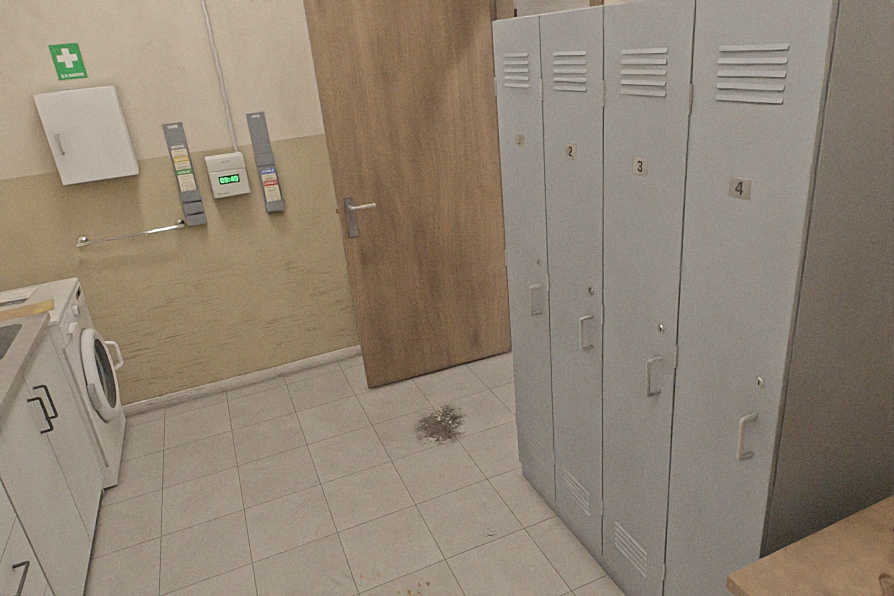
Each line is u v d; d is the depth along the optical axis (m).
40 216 2.966
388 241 3.205
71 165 2.845
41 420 2.182
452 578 2.201
